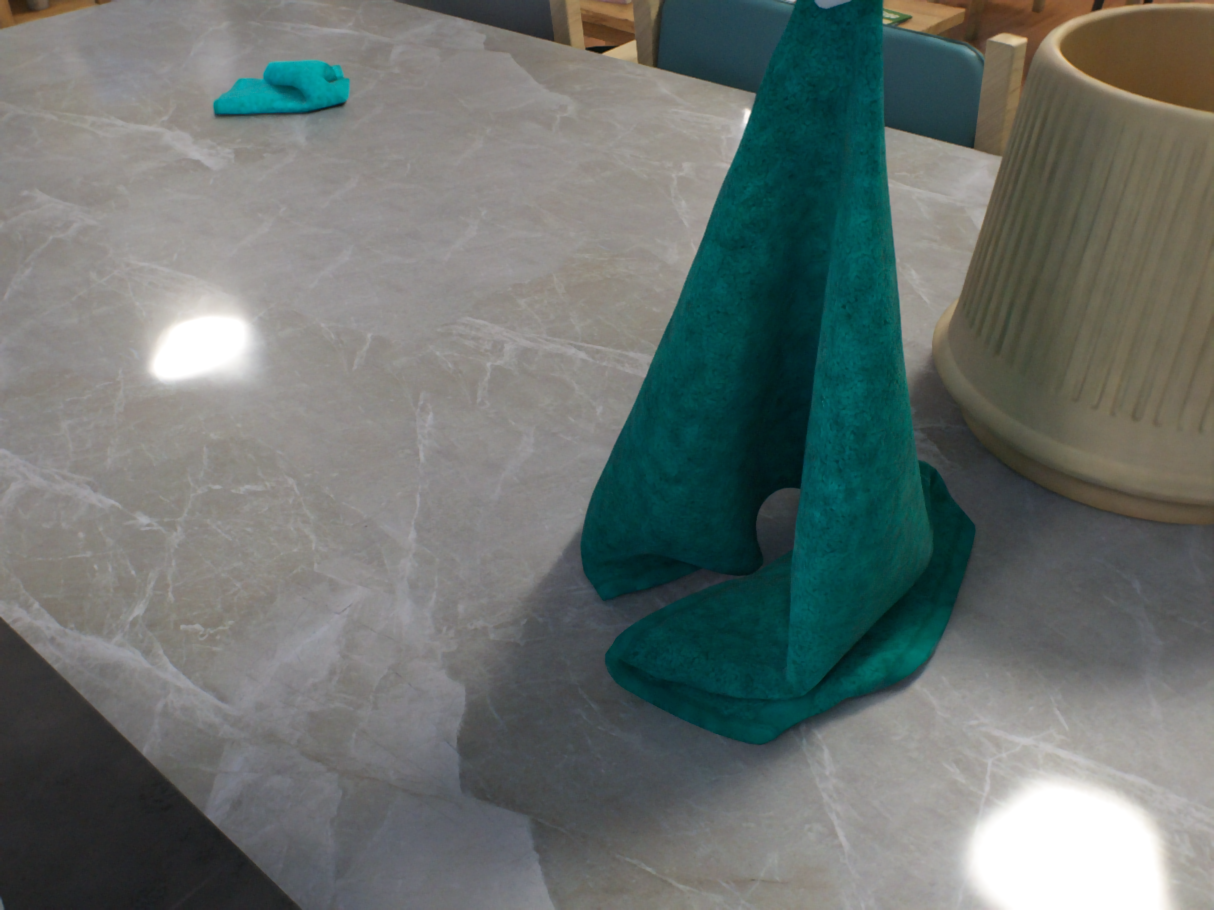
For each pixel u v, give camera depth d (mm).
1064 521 687
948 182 1091
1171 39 720
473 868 504
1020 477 722
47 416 797
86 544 686
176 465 748
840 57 473
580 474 733
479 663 603
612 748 556
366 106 1289
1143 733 558
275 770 549
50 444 770
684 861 505
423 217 1049
